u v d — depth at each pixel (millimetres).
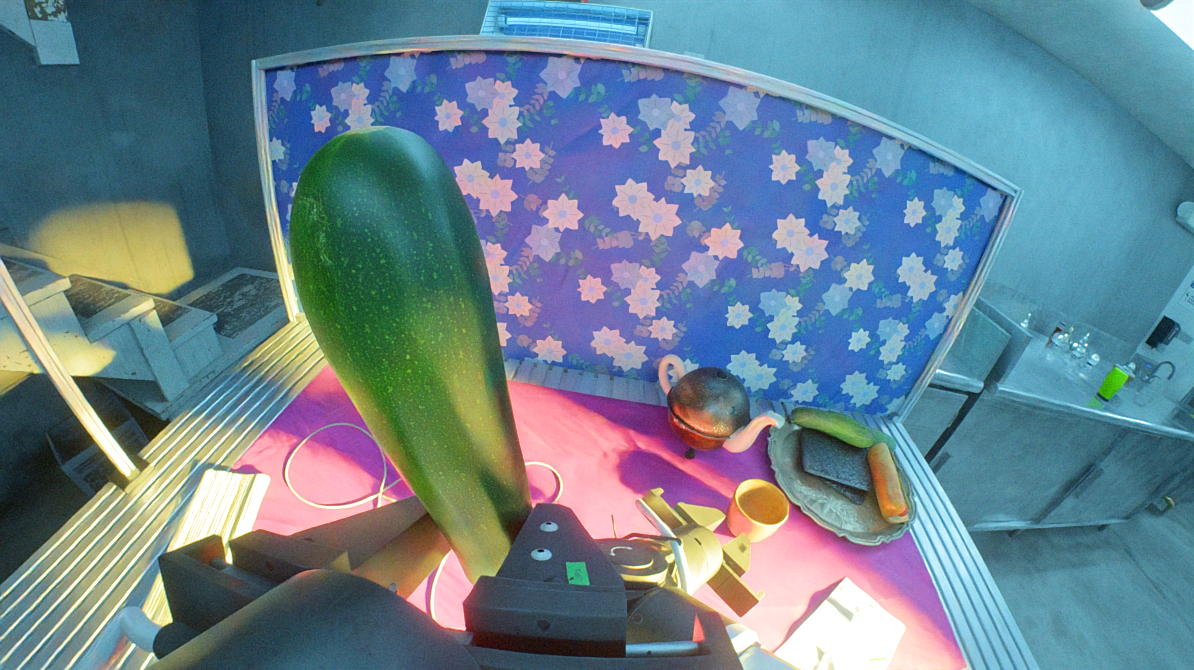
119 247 1070
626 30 1009
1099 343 1323
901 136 457
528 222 620
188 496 358
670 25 1096
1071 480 1018
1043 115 919
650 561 227
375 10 1112
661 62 458
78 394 259
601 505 510
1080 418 823
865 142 490
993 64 891
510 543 130
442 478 104
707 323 689
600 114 521
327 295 71
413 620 53
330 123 538
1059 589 1002
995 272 1323
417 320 80
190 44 1087
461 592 375
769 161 531
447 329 86
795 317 664
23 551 529
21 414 672
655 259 635
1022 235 1202
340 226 66
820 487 572
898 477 539
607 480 549
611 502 516
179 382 960
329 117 532
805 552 467
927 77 1001
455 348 89
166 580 59
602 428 639
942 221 530
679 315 686
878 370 705
